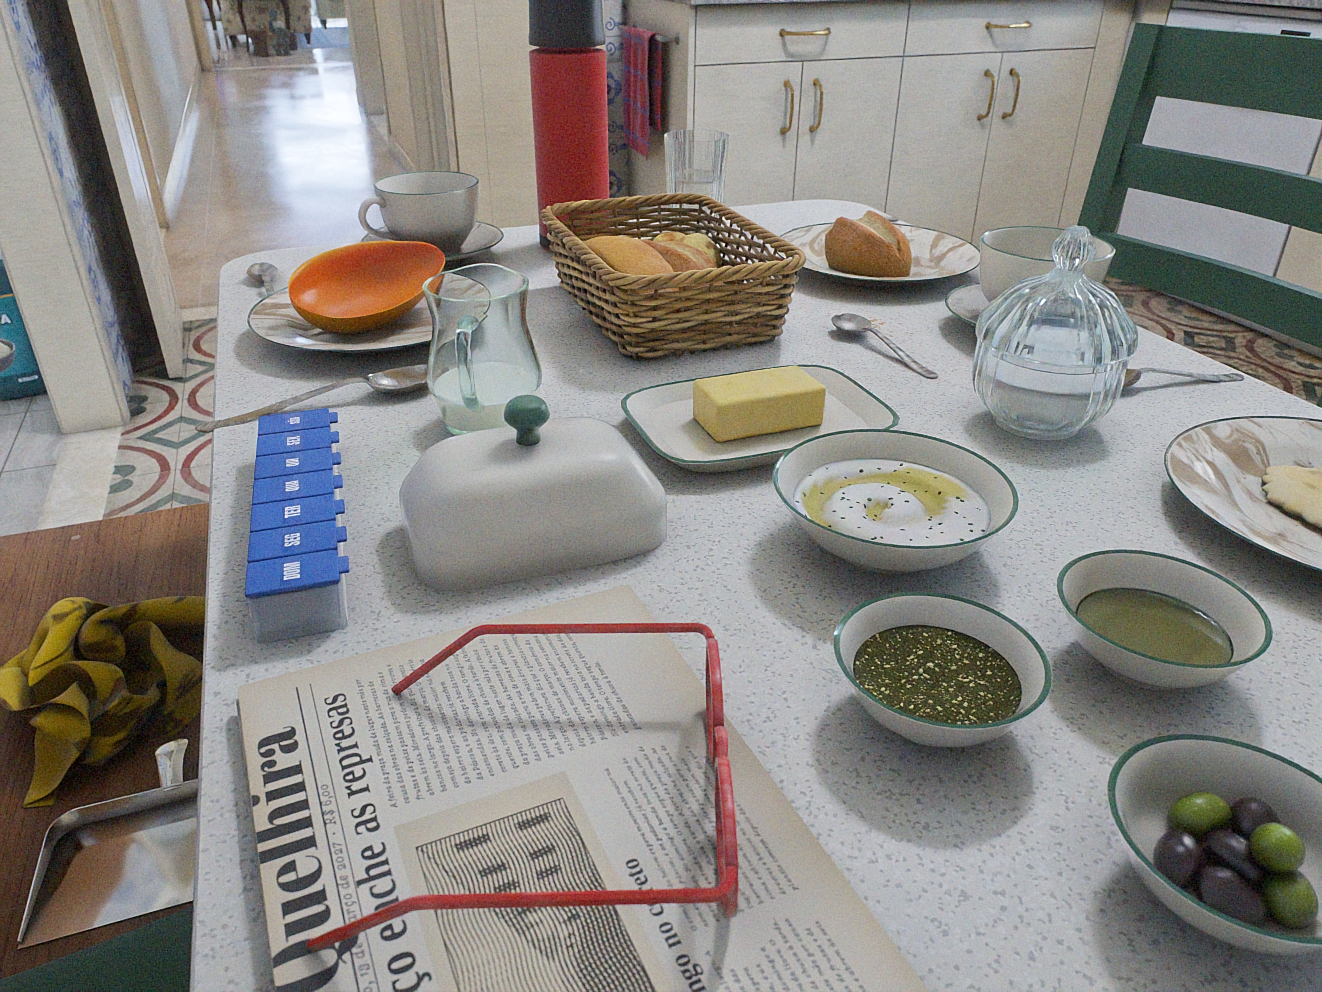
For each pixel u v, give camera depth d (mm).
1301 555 507
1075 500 592
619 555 534
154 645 861
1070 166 3249
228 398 716
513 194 3064
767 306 781
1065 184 3275
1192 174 1166
